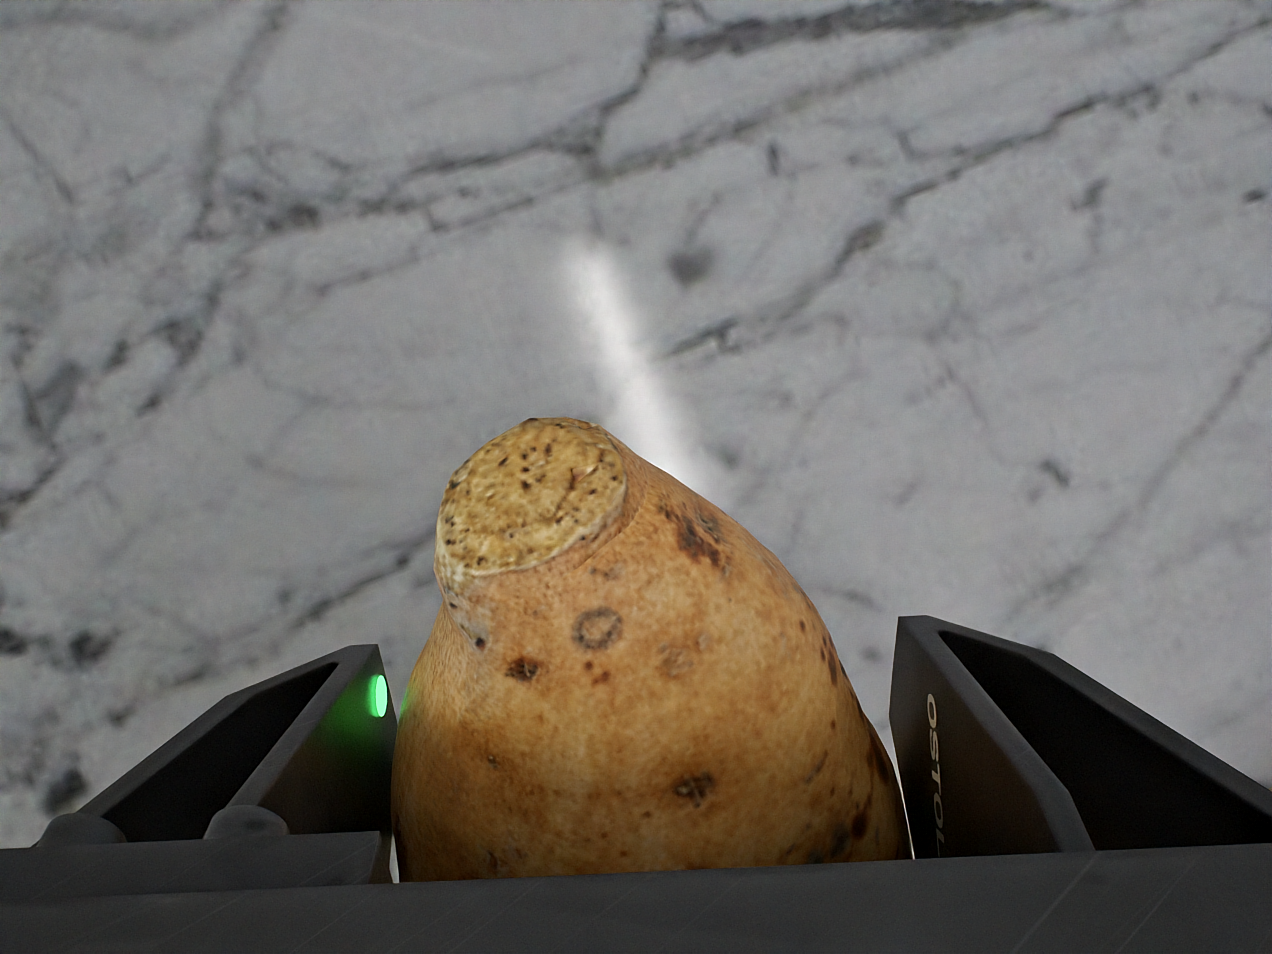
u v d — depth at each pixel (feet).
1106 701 0.300
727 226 0.699
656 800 0.283
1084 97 0.710
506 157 0.695
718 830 0.287
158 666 0.679
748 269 0.699
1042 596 0.701
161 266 0.685
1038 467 0.703
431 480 0.688
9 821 0.673
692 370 0.696
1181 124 0.712
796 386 0.698
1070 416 0.705
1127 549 0.704
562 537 0.276
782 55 0.703
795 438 0.698
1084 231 0.708
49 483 0.679
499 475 0.288
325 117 0.691
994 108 0.708
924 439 0.701
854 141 0.704
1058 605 0.702
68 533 0.679
